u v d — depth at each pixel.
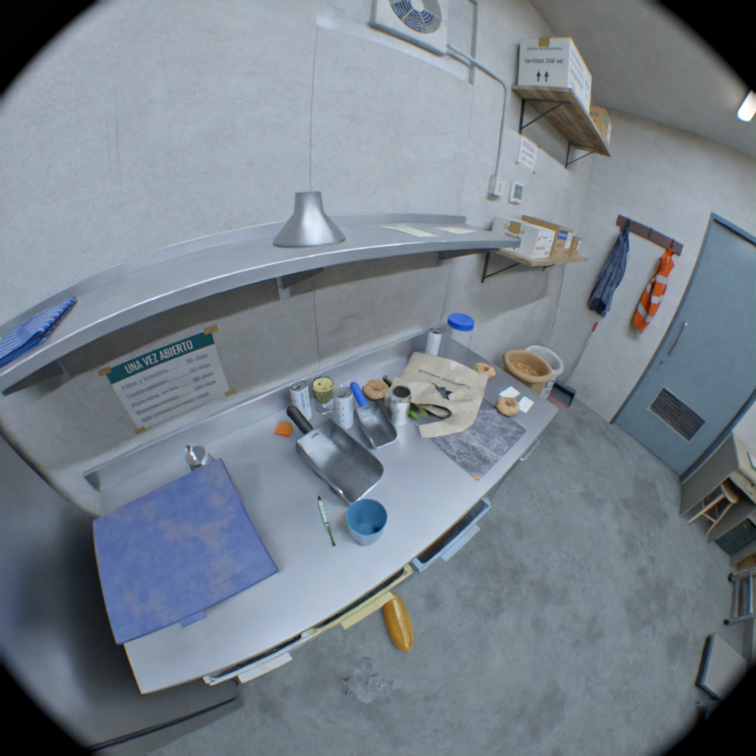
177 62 0.196
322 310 0.795
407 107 0.537
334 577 0.501
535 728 0.459
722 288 0.912
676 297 1.270
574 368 2.212
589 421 2.129
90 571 0.371
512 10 0.347
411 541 0.577
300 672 0.775
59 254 0.266
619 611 0.858
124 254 0.376
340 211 0.645
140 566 0.344
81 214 0.264
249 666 0.434
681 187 0.868
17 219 0.158
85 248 0.306
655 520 1.277
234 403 0.765
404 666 0.835
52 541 0.288
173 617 0.291
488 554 1.296
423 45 0.408
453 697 0.687
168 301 0.306
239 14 0.177
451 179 0.785
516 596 1.085
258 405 0.803
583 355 2.176
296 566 0.511
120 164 0.267
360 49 0.359
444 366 1.064
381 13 0.288
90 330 0.240
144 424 0.587
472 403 0.932
